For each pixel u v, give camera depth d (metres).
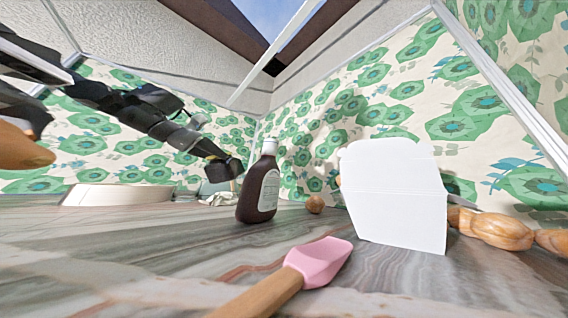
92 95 0.238
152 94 0.269
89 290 0.091
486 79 0.318
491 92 0.310
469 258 0.158
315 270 0.103
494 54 0.299
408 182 0.190
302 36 1.270
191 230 0.210
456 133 0.329
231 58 1.384
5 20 0.599
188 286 0.098
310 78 1.145
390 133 0.436
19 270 0.108
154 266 0.119
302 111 0.837
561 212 0.217
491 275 0.127
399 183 0.194
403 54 0.487
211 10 1.106
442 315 0.084
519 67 0.250
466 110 0.329
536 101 0.244
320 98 0.750
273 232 0.216
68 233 0.180
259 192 0.265
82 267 0.114
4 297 0.084
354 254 0.156
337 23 1.120
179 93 0.936
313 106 0.772
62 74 0.196
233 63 1.384
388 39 0.553
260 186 0.269
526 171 0.249
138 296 0.088
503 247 0.183
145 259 0.129
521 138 0.263
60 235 0.173
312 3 0.469
